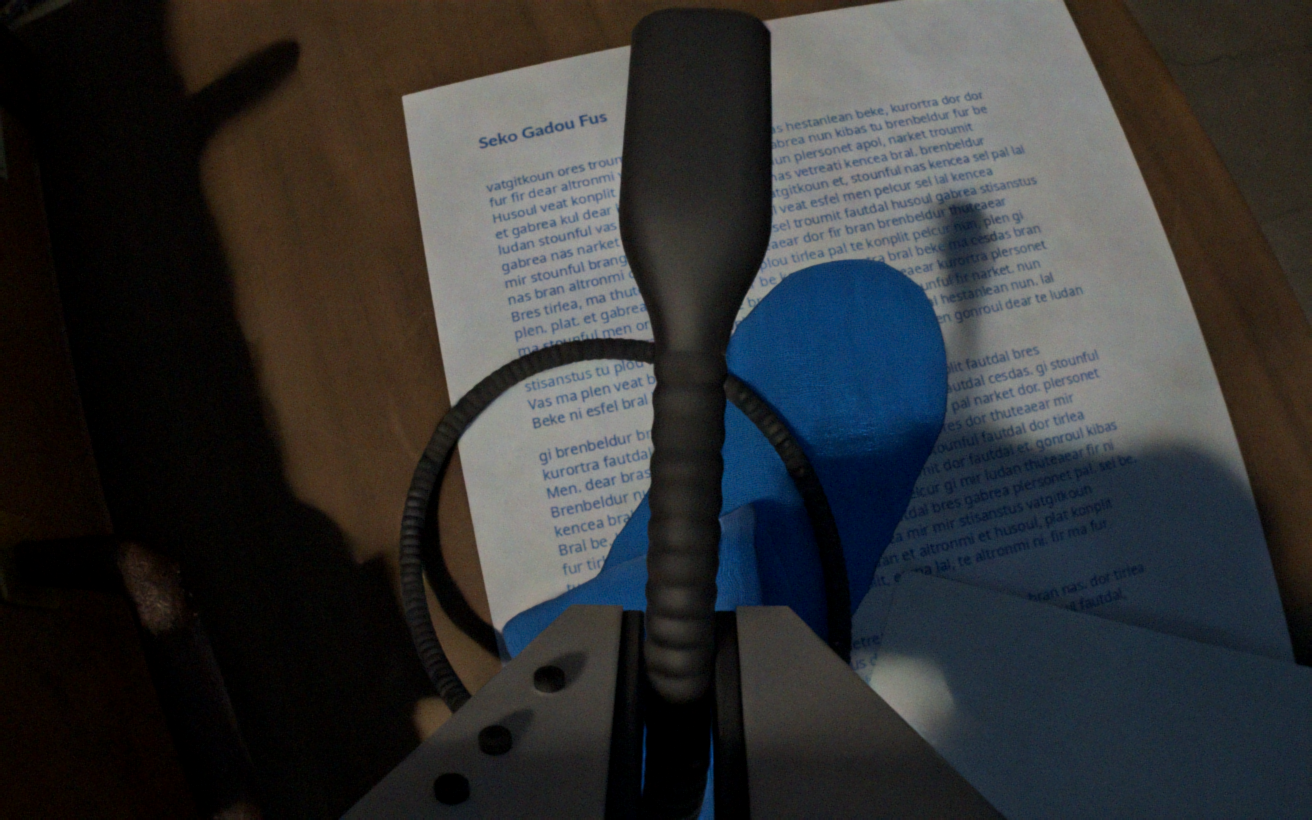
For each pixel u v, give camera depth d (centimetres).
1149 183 30.3
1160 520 27.7
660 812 10.0
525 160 31.2
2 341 25.9
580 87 31.8
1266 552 27.3
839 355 29.1
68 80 33.2
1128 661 26.6
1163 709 26.3
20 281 28.2
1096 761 26.1
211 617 28.3
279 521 28.9
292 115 32.2
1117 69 31.4
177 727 20.9
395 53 32.5
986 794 26.1
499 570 28.3
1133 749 26.2
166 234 31.4
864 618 27.5
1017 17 31.9
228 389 30.0
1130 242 29.8
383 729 27.4
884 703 8.7
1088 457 28.3
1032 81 31.3
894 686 27.0
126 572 21.7
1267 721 26.0
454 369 29.7
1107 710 26.5
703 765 9.8
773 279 30.0
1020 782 26.1
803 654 9.4
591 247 30.4
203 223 31.4
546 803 7.6
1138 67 31.4
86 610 25.2
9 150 29.9
